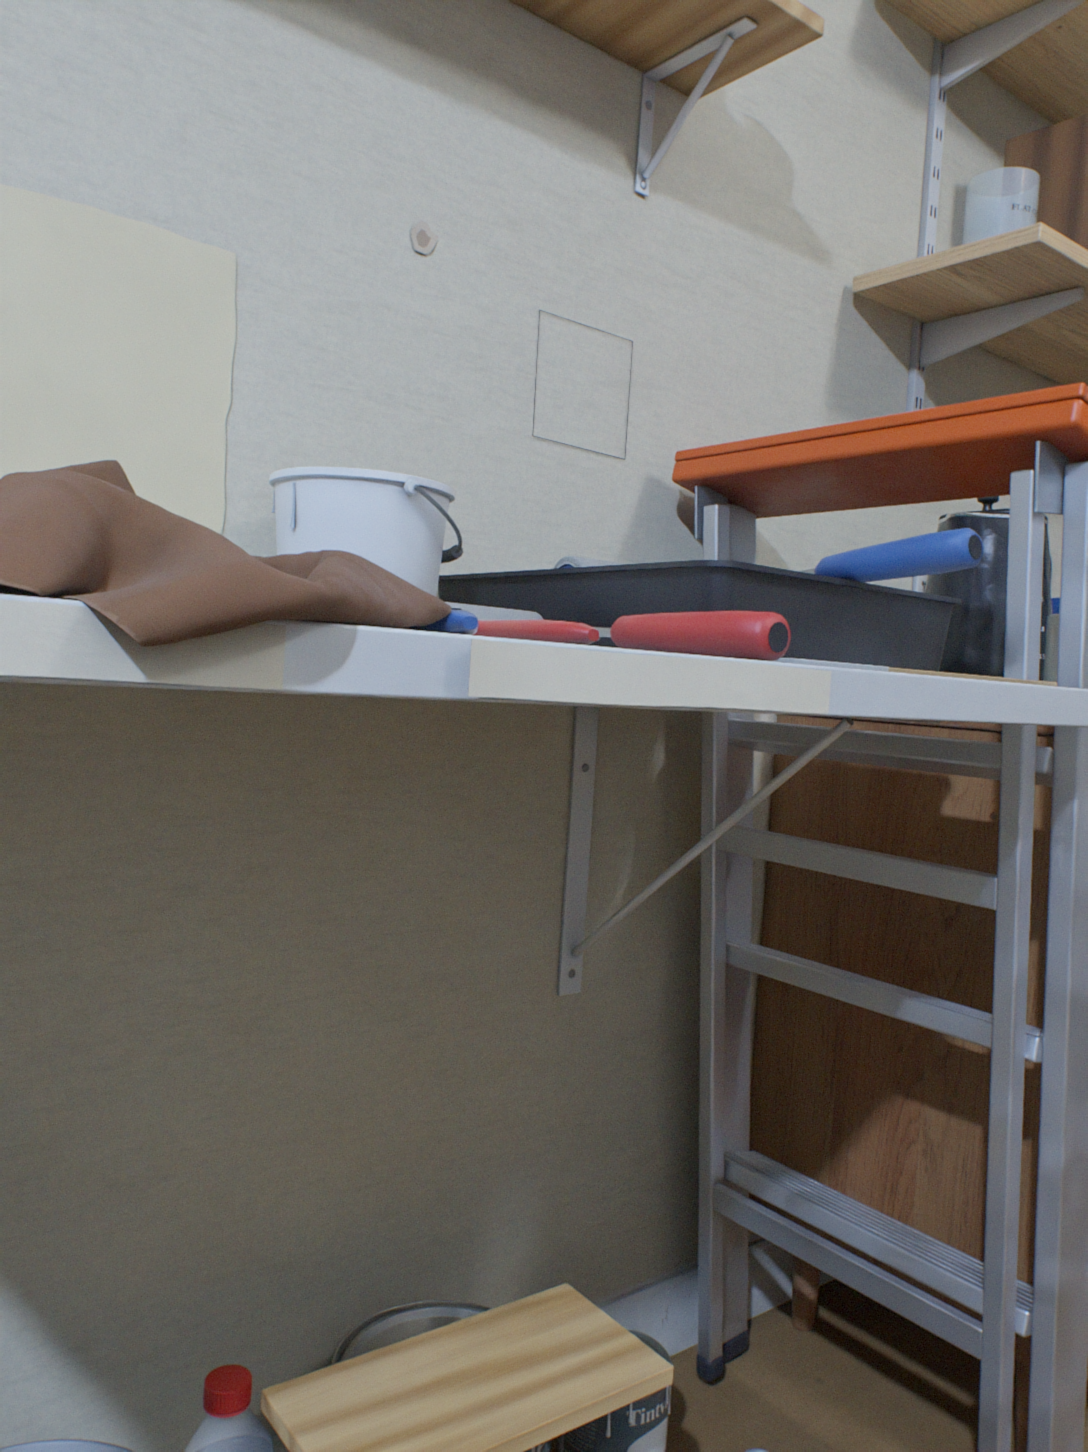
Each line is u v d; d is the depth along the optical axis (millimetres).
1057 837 905
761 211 1266
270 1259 973
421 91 983
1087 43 1417
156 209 849
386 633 439
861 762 1110
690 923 1278
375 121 958
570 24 1061
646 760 1215
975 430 892
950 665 1236
